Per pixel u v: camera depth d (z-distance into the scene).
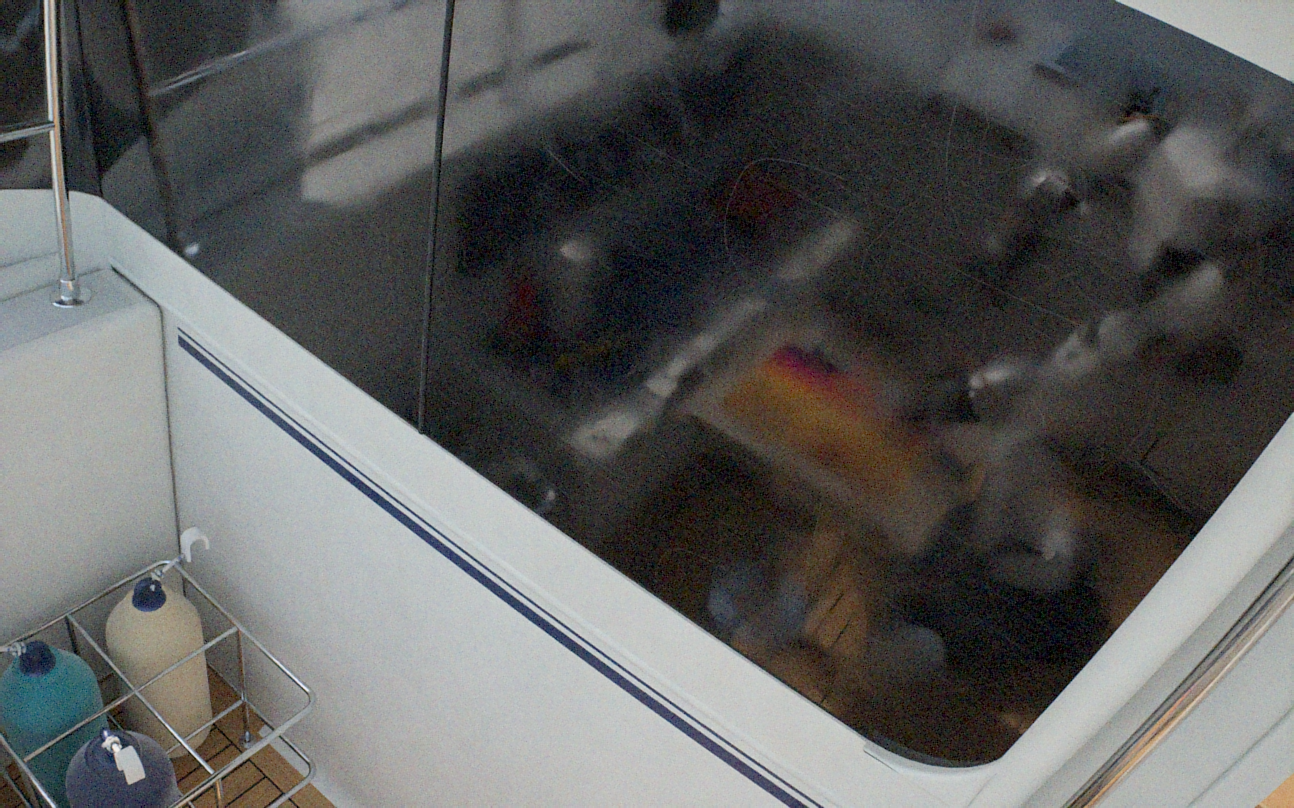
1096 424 0.646
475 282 0.971
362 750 1.700
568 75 0.777
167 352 1.537
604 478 0.996
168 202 1.295
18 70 1.276
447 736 1.487
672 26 0.697
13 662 1.393
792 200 0.710
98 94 1.286
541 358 0.966
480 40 0.814
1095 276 0.598
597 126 0.785
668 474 0.935
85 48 1.251
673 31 0.699
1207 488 0.614
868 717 0.929
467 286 0.982
